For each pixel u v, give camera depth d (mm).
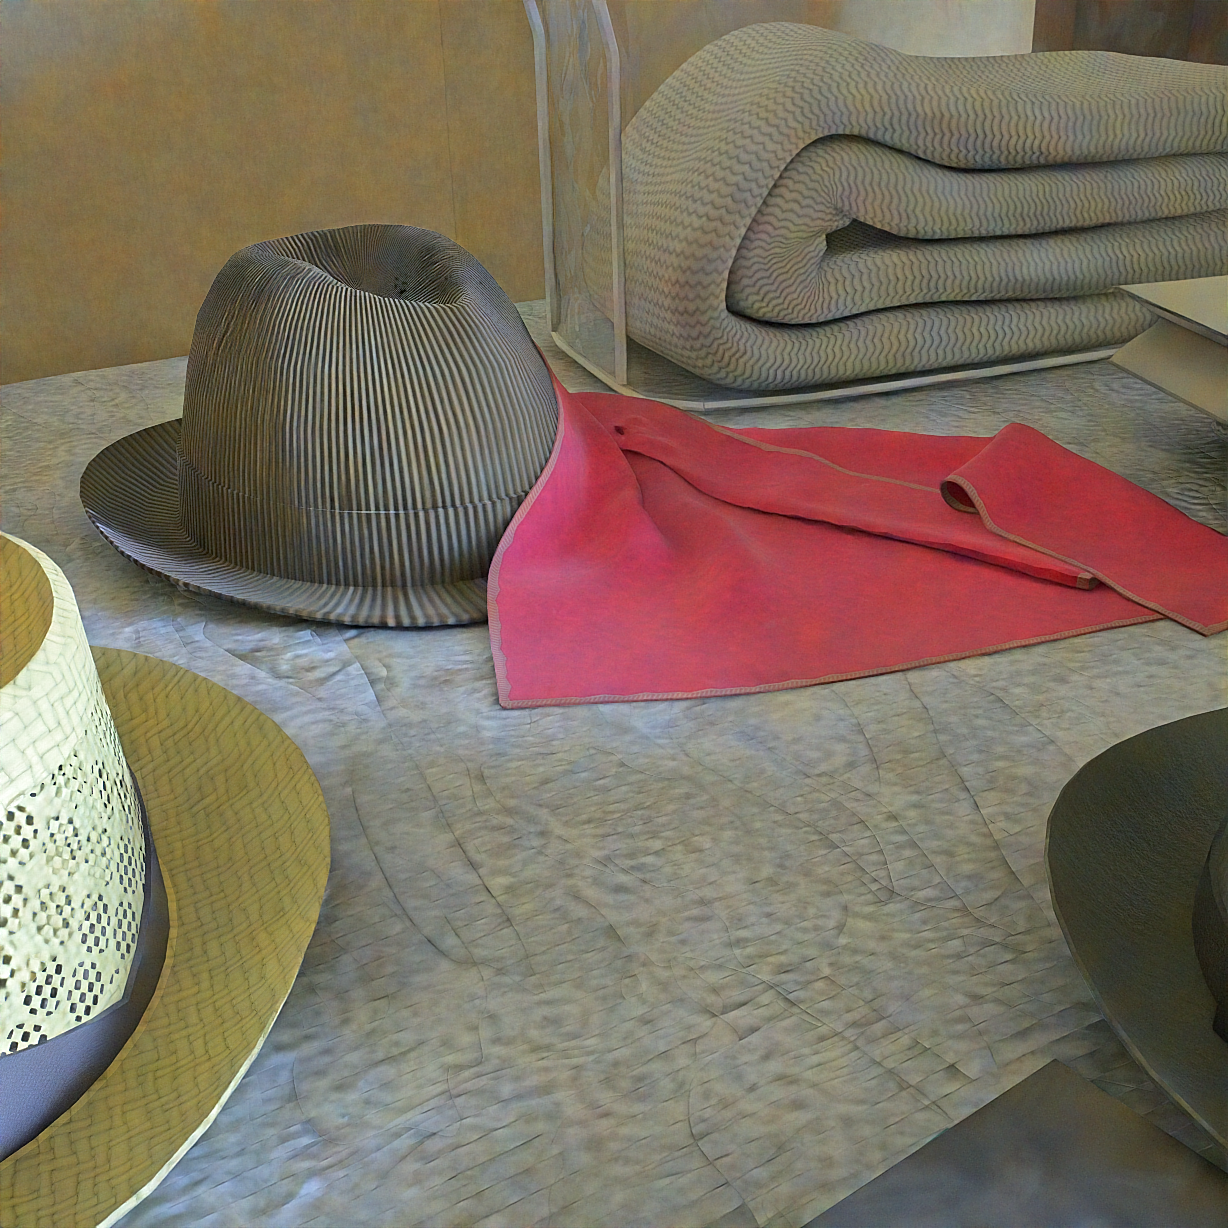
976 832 455
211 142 1340
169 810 468
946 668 548
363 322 605
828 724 514
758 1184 337
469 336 609
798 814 466
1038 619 579
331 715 527
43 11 1272
